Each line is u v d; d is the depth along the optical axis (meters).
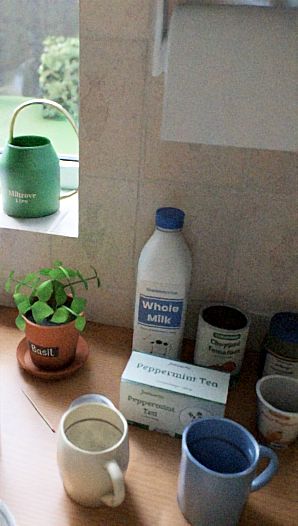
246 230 0.747
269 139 0.539
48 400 0.727
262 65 0.510
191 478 0.533
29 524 0.559
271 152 0.688
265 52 0.505
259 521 0.567
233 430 0.572
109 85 0.707
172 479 0.613
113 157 0.753
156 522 0.563
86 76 0.710
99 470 0.541
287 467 0.632
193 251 0.785
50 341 0.736
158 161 0.737
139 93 0.701
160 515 0.571
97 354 0.821
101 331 0.877
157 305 0.722
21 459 0.636
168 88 0.544
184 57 0.526
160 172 0.743
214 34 0.515
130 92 0.704
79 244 0.836
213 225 0.758
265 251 0.753
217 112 0.541
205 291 0.811
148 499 0.589
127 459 0.568
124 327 0.888
